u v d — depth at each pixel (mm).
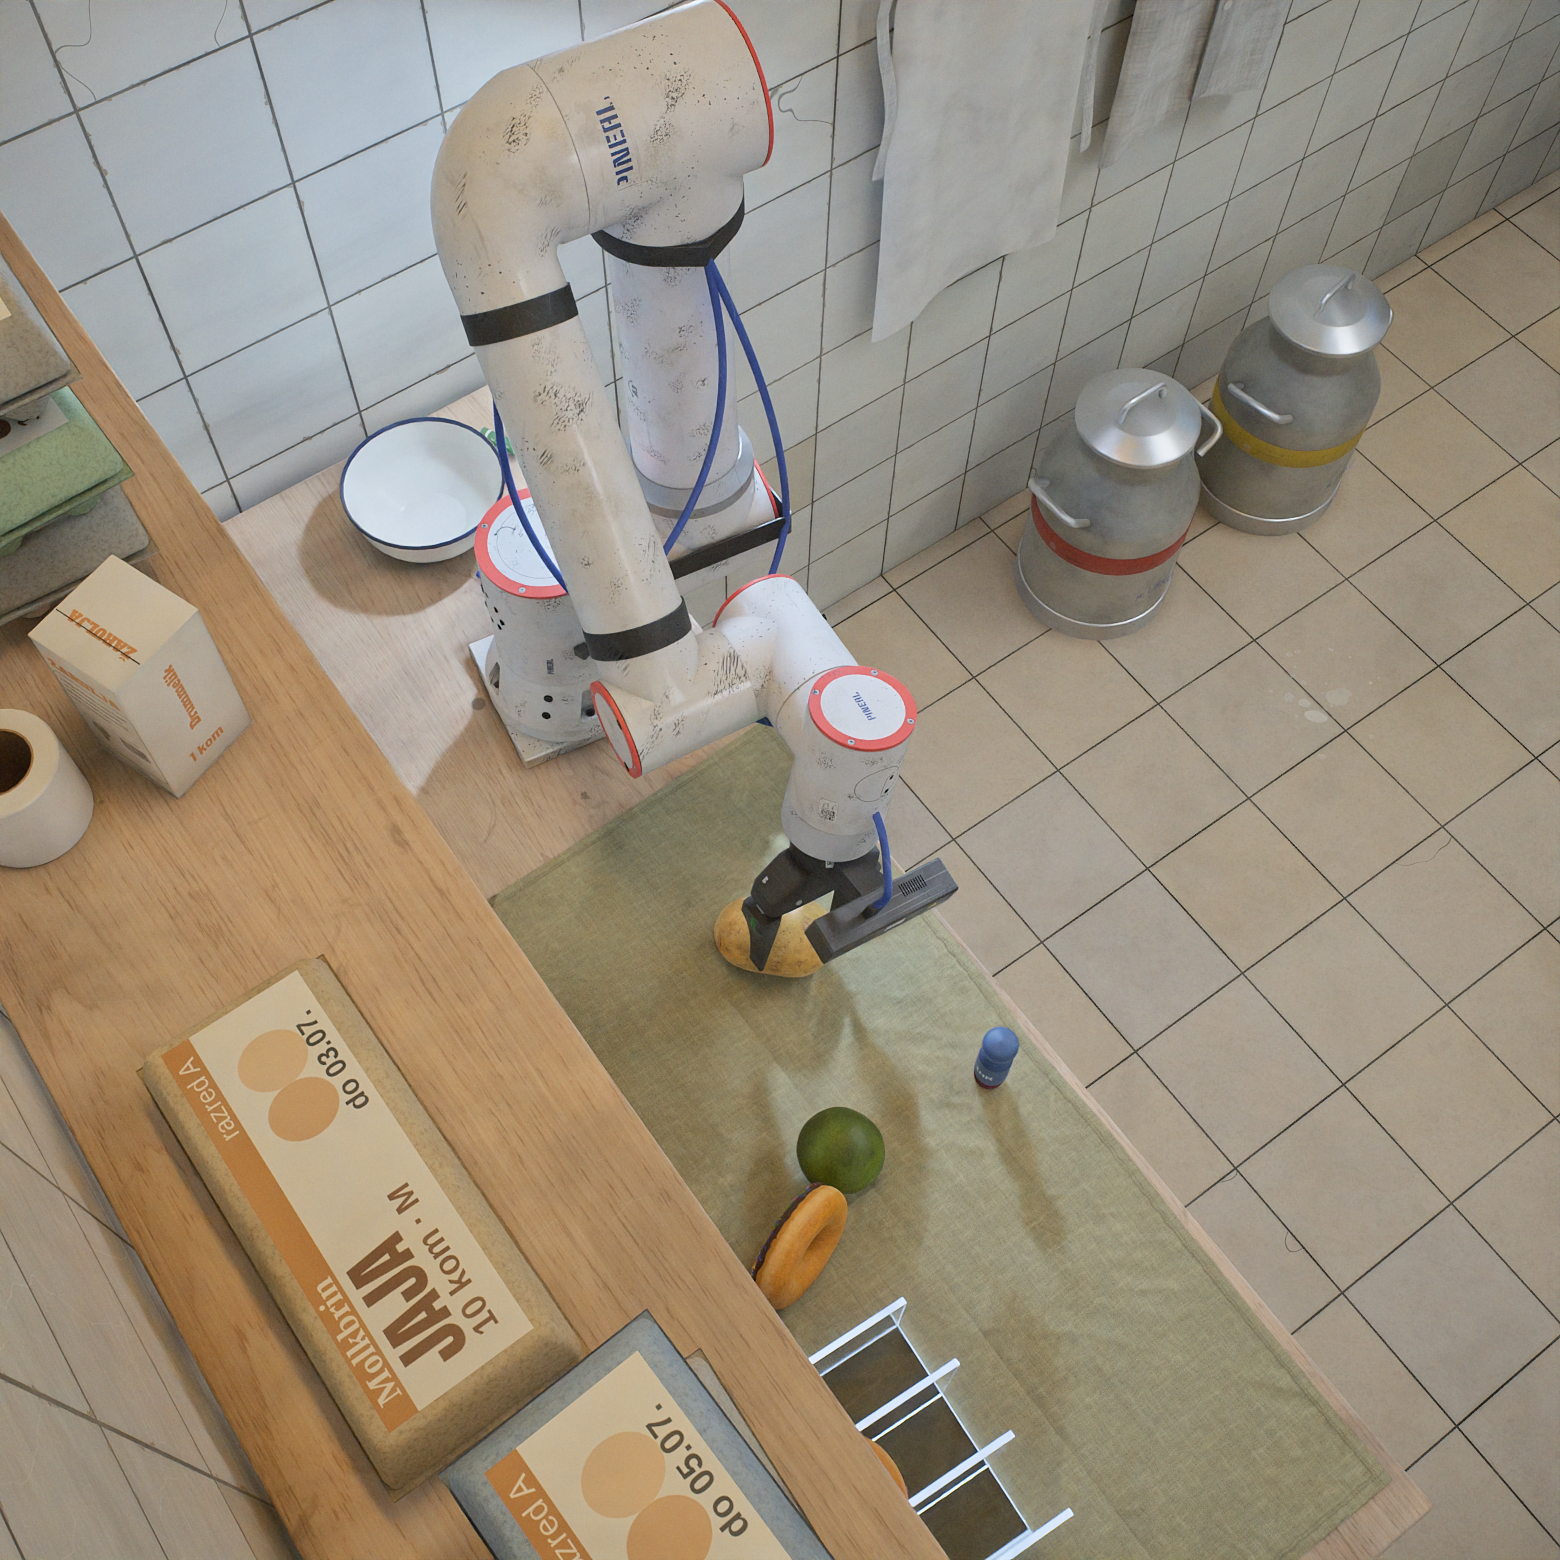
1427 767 2619
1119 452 2405
